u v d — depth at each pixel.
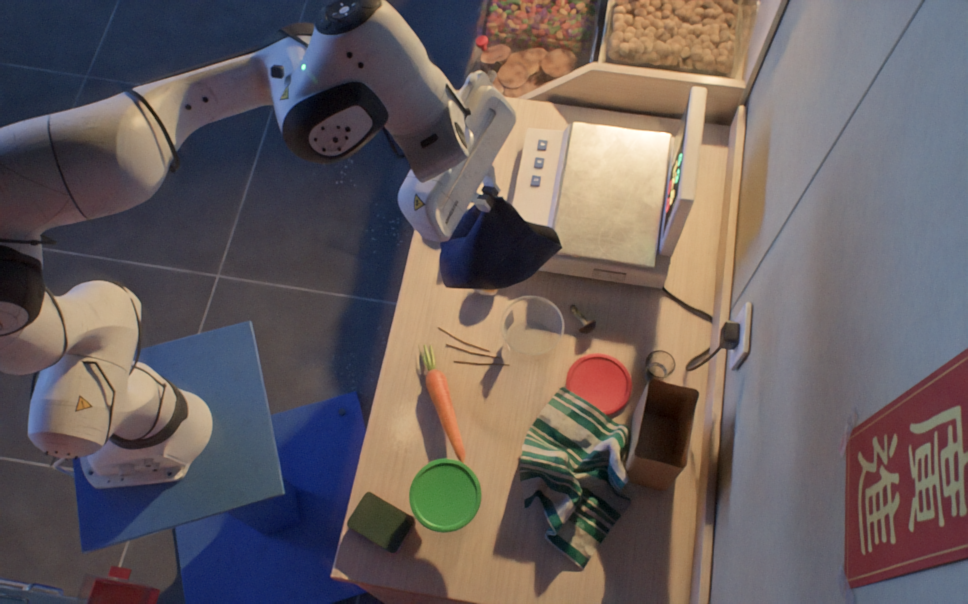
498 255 1.195
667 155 1.608
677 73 1.677
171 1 2.980
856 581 0.761
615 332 1.570
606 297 1.597
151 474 1.524
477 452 1.488
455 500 1.375
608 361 1.543
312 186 2.696
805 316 1.047
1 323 0.923
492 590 1.402
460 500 1.375
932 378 0.673
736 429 1.322
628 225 1.553
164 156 0.936
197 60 2.885
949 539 0.604
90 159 0.870
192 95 0.972
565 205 1.571
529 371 1.543
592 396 1.518
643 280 1.563
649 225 1.553
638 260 1.526
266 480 1.525
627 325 1.575
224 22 2.944
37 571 2.265
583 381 1.529
